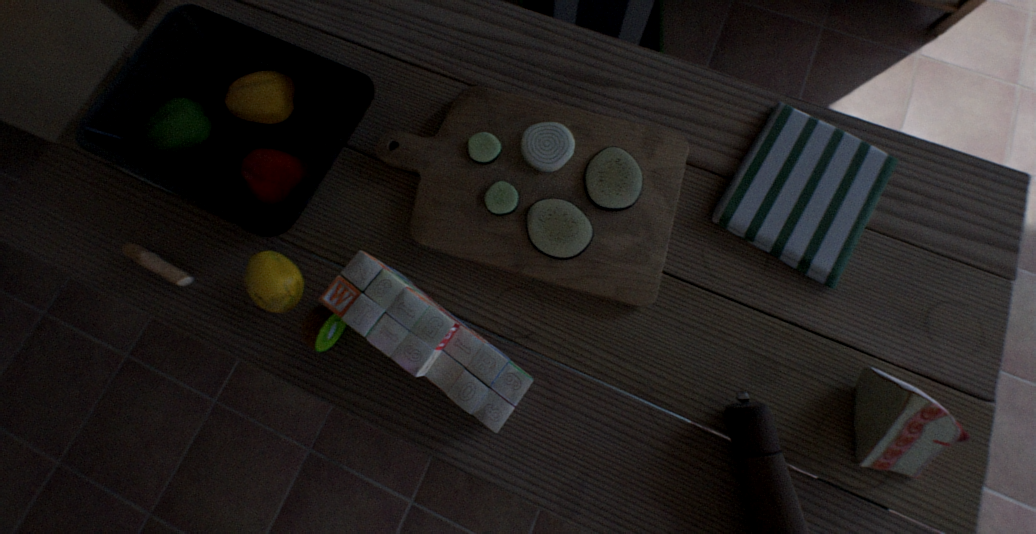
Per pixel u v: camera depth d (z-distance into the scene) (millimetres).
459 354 399
